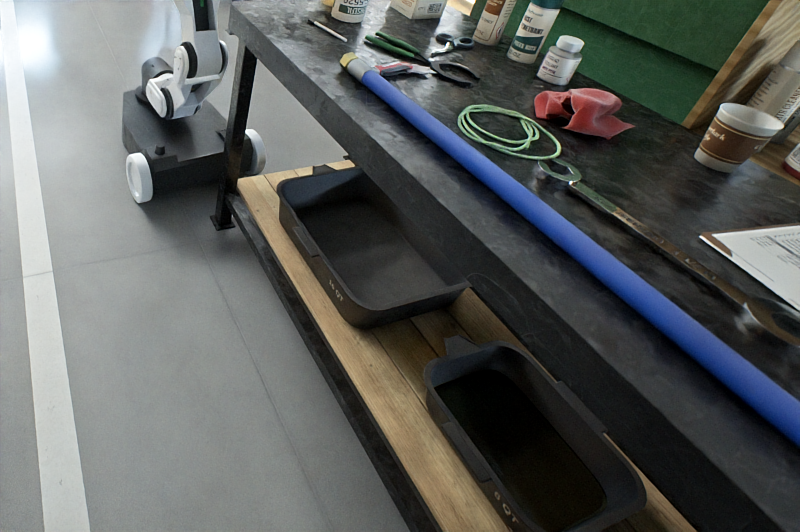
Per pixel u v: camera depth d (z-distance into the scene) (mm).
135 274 1818
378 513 1259
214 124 2331
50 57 3147
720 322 685
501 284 764
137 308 1703
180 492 1273
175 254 1904
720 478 536
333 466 1340
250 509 1251
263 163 2213
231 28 1592
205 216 2077
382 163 989
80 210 2067
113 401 1448
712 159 974
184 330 1645
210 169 2133
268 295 1774
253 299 1757
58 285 1762
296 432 1405
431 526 1090
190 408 1443
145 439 1370
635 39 1397
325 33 1414
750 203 899
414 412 1269
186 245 1943
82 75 2983
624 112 1141
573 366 674
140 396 1463
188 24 1903
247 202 1867
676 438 570
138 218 2047
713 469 541
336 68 1241
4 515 1215
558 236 772
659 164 982
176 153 2100
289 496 1278
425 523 1094
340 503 1272
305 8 1564
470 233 803
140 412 1427
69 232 1966
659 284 734
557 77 1223
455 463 1178
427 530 1084
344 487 1301
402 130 1030
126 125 2286
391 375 1346
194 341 1615
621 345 647
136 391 1474
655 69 1361
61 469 1301
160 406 1443
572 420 1204
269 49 1371
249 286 1801
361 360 1376
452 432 1143
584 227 824
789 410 554
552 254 771
